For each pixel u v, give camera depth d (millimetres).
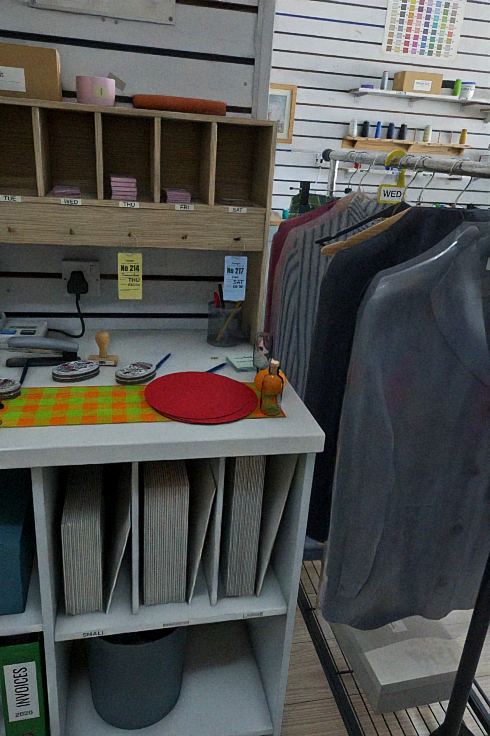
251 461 1082
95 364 1169
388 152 4131
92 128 1263
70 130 1255
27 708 1162
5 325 1316
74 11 1183
